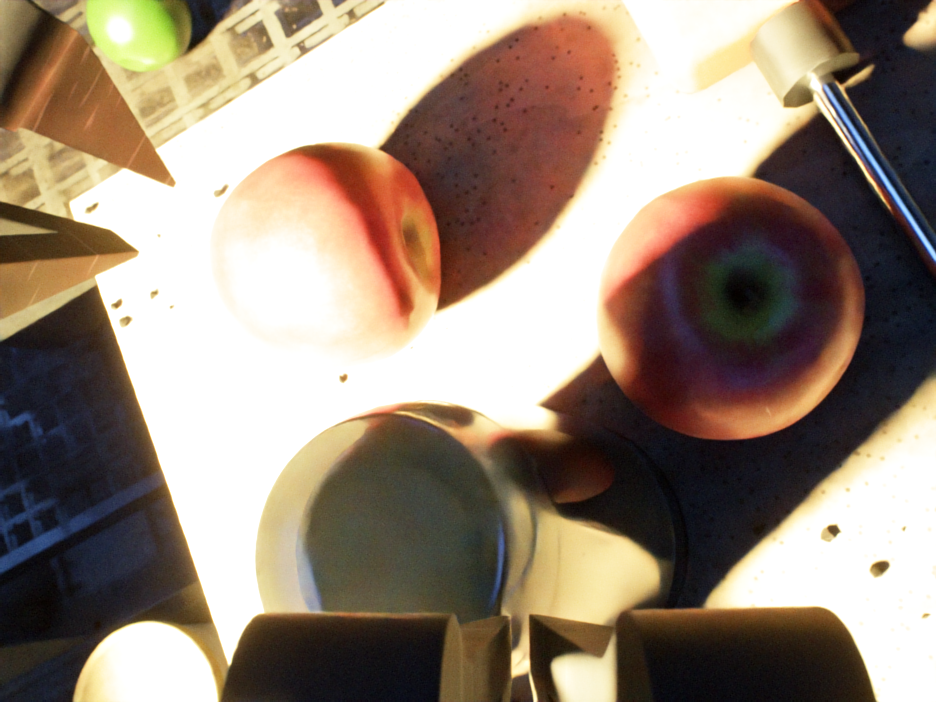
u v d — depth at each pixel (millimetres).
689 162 312
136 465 921
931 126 292
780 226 240
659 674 88
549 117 330
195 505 345
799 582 281
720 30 287
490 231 329
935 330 282
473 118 338
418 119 345
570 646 125
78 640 883
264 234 275
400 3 355
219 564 338
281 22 957
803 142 302
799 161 302
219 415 348
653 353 241
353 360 294
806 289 237
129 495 912
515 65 337
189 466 349
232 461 344
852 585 277
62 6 1379
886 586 274
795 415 249
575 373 311
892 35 300
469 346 324
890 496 278
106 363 961
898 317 285
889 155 294
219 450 346
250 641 91
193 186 369
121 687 570
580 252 318
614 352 253
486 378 320
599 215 318
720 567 288
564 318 316
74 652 673
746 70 312
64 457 946
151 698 563
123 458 926
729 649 89
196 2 523
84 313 927
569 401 310
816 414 287
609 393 307
